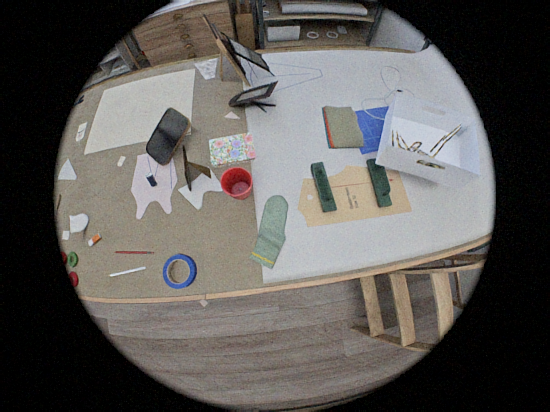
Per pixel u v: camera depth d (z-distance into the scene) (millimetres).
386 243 661
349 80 912
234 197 653
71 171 761
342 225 683
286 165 760
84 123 851
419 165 594
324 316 1366
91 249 652
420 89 906
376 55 986
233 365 1255
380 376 1200
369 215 691
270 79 910
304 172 750
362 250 654
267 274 632
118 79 948
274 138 800
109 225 684
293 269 636
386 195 693
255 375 1233
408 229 676
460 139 659
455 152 653
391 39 1681
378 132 808
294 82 903
